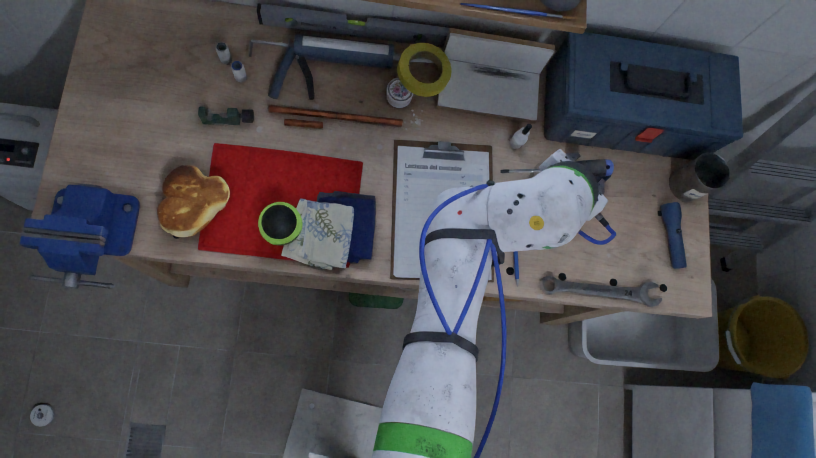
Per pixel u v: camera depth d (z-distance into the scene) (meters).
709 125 1.234
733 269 2.294
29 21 1.489
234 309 2.040
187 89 1.278
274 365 2.014
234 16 1.329
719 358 2.106
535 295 1.264
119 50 1.280
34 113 1.619
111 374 1.946
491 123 1.343
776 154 1.870
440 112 1.335
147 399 1.942
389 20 1.314
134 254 1.186
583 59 1.232
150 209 1.210
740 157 1.630
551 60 1.353
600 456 2.072
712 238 2.042
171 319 2.008
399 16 1.337
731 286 2.277
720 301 2.258
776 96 1.523
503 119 1.349
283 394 1.996
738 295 2.272
